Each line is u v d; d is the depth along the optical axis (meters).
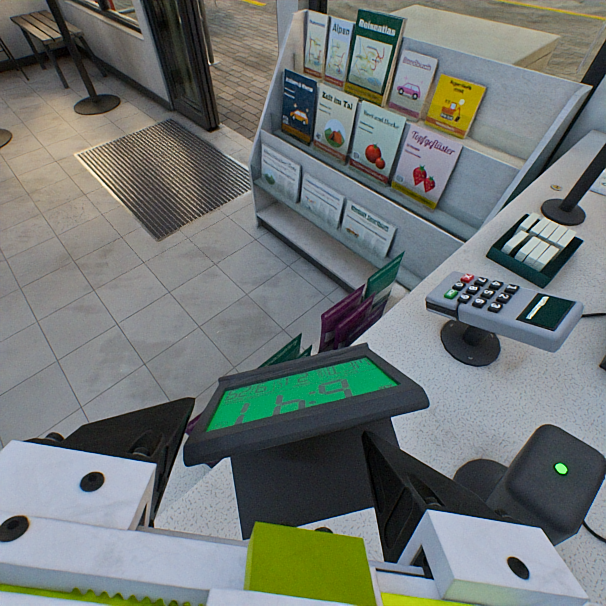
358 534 0.421
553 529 0.291
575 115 1.066
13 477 0.089
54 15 2.698
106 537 0.081
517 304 0.470
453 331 0.584
